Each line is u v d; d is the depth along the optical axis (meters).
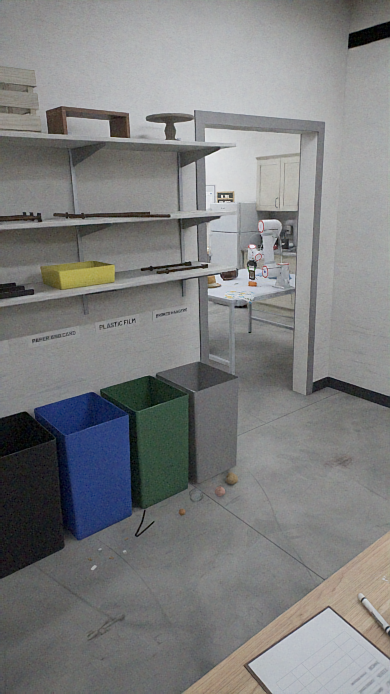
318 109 3.633
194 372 3.360
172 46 2.796
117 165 2.737
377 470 3.131
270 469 3.170
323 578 2.284
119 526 2.672
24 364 2.645
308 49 3.445
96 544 2.542
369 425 3.720
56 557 2.462
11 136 1.994
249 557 2.422
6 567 2.338
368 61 3.583
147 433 2.685
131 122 2.736
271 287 4.787
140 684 1.826
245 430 3.691
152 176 2.889
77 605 2.175
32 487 2.323
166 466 2.831
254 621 2.069
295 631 0.967
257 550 2.467
